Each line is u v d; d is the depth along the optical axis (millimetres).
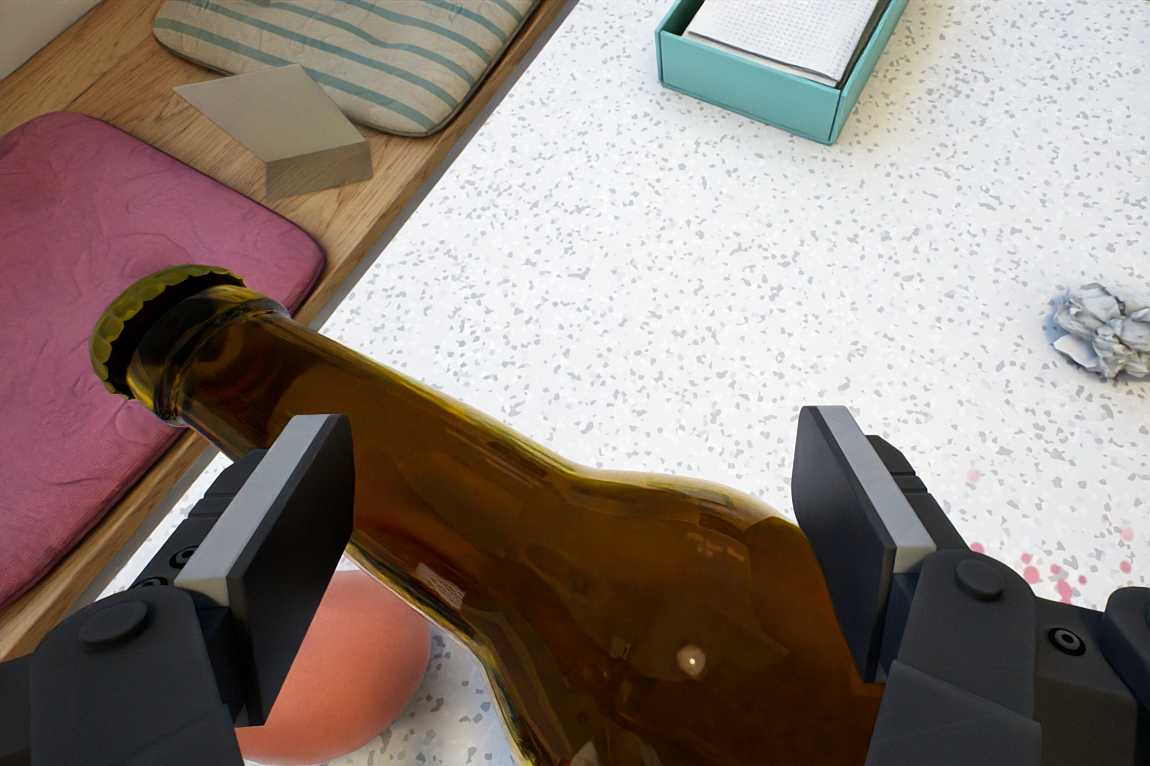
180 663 73
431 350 358
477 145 415
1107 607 84
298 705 242
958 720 64
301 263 696
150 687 70
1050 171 389
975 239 373
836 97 369
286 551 96
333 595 261
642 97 426
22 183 739
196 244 696
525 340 358
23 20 848
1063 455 322
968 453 324
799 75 383
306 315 714
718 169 400
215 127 813
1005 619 82
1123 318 323
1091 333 328
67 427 616
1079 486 316
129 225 705
